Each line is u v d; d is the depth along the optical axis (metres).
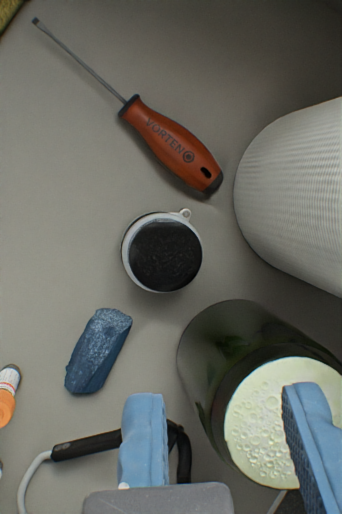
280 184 0.327
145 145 0.405
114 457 0.443
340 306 0.450
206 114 0.420
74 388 0.413
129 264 0.377
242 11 0.415
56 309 0.424
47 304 0.423
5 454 0.433
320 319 0.449
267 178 0.351
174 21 0.410
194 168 0.399
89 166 0.415
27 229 0.415
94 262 0.423
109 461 0.443
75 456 0.416
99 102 0.410
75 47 0.404
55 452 0.421
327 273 0.292
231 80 0.419
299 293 0.445
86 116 0.410
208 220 0.430
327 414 0.220
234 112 0.422
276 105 0.426
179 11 0.409
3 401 0.348
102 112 0.411
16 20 0.397
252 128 0.425
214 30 0.414
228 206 0.430
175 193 0.424
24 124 0.406
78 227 0.419
